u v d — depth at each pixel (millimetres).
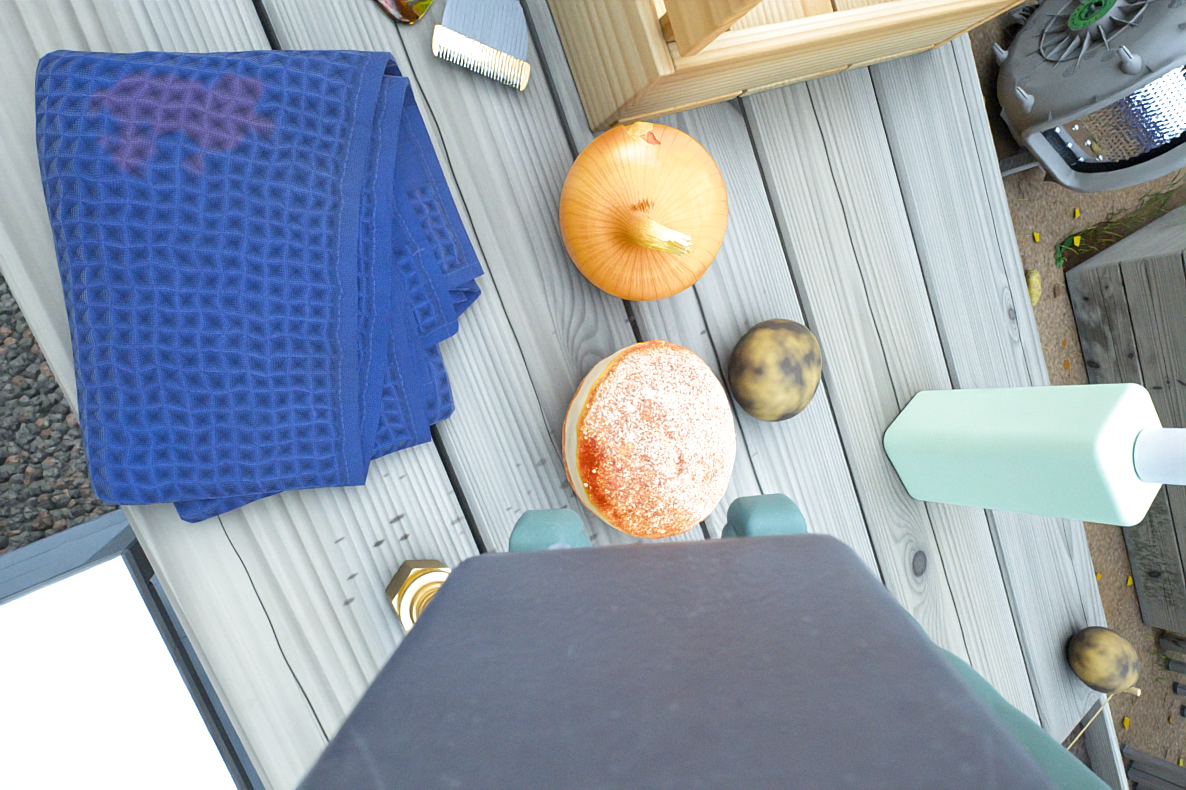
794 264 406
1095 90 1472
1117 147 1579
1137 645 2155
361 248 250
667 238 264
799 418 404
